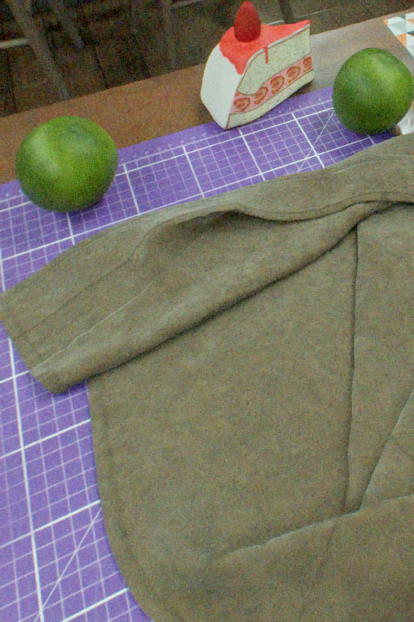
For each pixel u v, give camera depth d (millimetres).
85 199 510
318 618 347
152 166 577
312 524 361
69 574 363
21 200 547
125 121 620
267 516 383
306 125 618
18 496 390
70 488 394
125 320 465
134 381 438
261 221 529
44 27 1983
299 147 598
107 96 644
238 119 603
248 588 348
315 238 514
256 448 410
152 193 556
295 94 652
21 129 609
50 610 351
